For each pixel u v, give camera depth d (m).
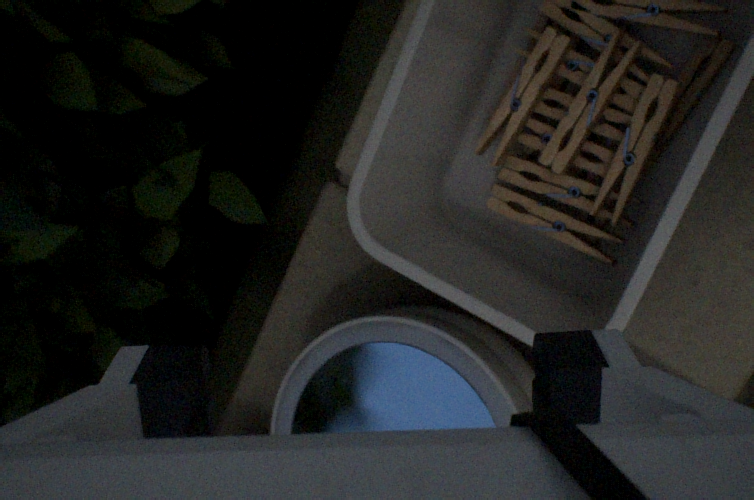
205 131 1.007
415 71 0.442
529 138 0.473
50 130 0.823
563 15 0.460
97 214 0.782
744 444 0.108
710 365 0.466
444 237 0.494
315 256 0.569
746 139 0.449
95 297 0.836
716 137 0.374
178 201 0.769
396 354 0.482
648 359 0.487
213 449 0.112
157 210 0.781
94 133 0.729
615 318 0.399
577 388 0.149
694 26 0.432
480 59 0.485
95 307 0.837
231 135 1.050
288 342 0.583
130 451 0.112
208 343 1.257
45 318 0.950
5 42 0.657
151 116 0.829
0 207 0.644
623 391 0.144
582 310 0.459
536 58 0.457
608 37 0.451
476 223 0.513
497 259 0.489
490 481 0.103
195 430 0.155
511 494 0.101
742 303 0.456
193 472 0.107
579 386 0.149
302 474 0.106
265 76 1.045
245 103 1.040
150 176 0.760
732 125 0.452
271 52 1.031
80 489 0.105
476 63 0.484
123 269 0.756
